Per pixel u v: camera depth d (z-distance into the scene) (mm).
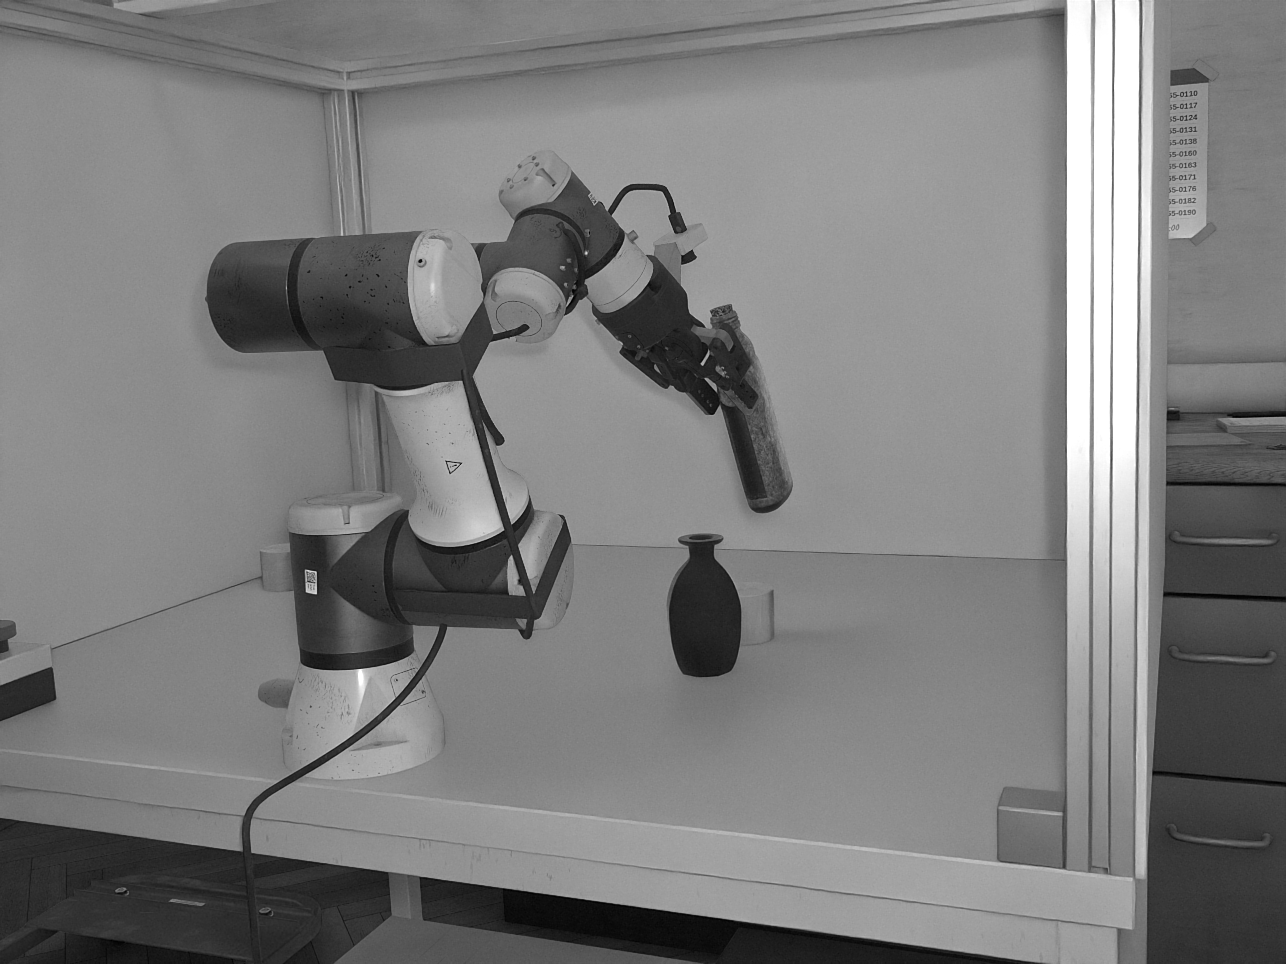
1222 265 2413
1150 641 840
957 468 1686
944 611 1434
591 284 1141
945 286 1657
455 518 947
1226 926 1964
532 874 960
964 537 1696
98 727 1172
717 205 1748
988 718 1088
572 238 1069
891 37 1635
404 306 839
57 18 1399
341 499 1047
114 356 1531
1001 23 1586
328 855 1026
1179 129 2404
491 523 950
